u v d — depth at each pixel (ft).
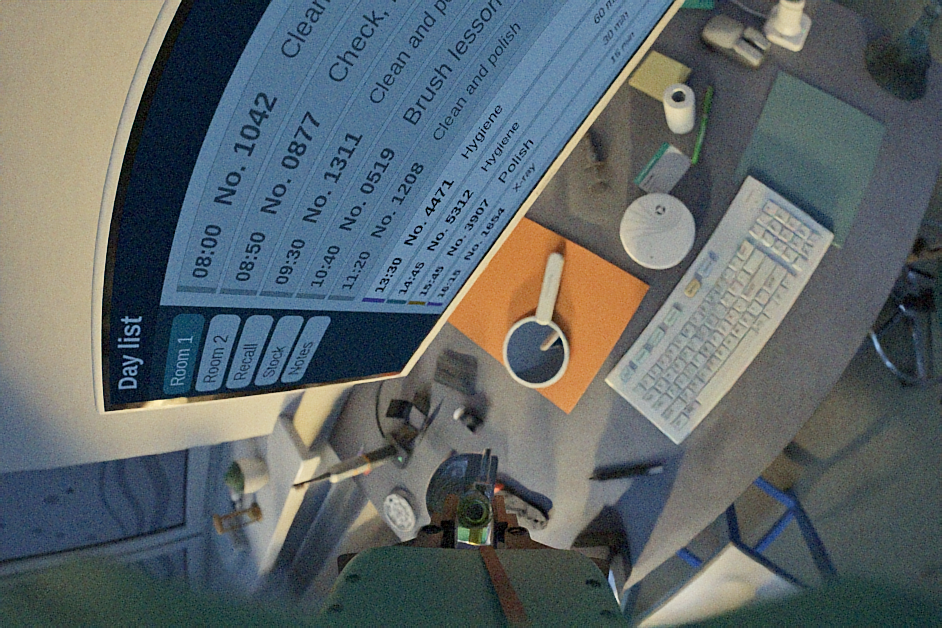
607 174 1.719
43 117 0.587
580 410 1.788
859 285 1.023
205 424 1.883
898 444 1.991
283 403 2.321
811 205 1.143
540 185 1.070
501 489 2.007
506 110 0.752
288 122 0.480
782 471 2.788
